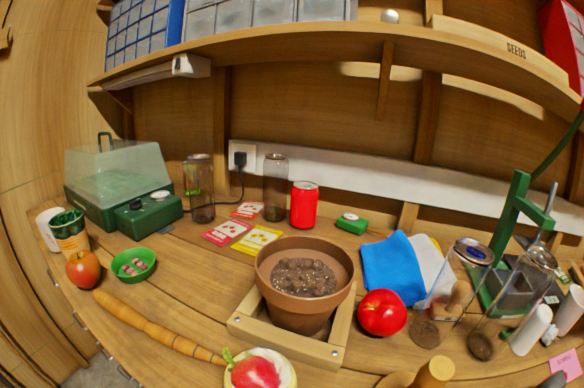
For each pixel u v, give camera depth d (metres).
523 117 0.353
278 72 0.574
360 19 0.449
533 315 0.153
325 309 0.209
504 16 0.273
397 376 0.180
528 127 0.353
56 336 0.481
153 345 0.210
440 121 0.461
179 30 0.465
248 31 0.335
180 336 0.216
